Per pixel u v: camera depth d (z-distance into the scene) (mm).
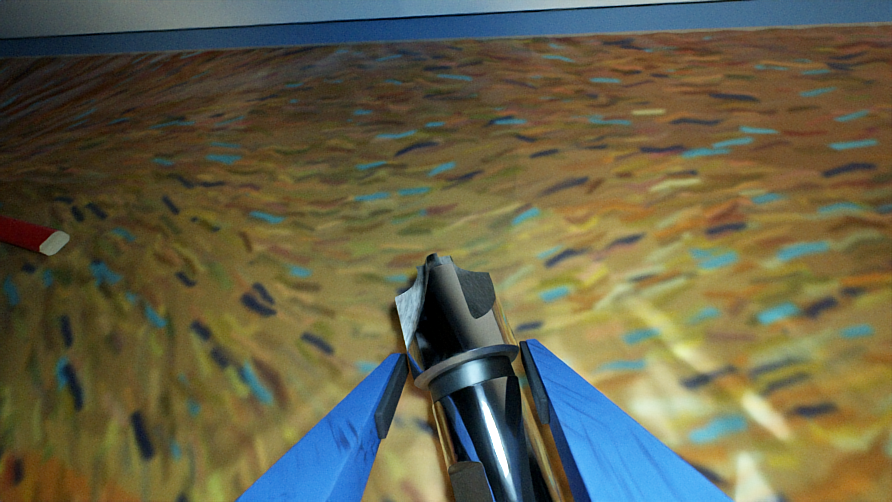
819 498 92
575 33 225
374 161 183
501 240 147
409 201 165
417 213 160
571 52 214
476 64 219
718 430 102
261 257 158
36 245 169
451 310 97
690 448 101
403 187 170
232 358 133
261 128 211
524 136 179
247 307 144
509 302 132
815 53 186
